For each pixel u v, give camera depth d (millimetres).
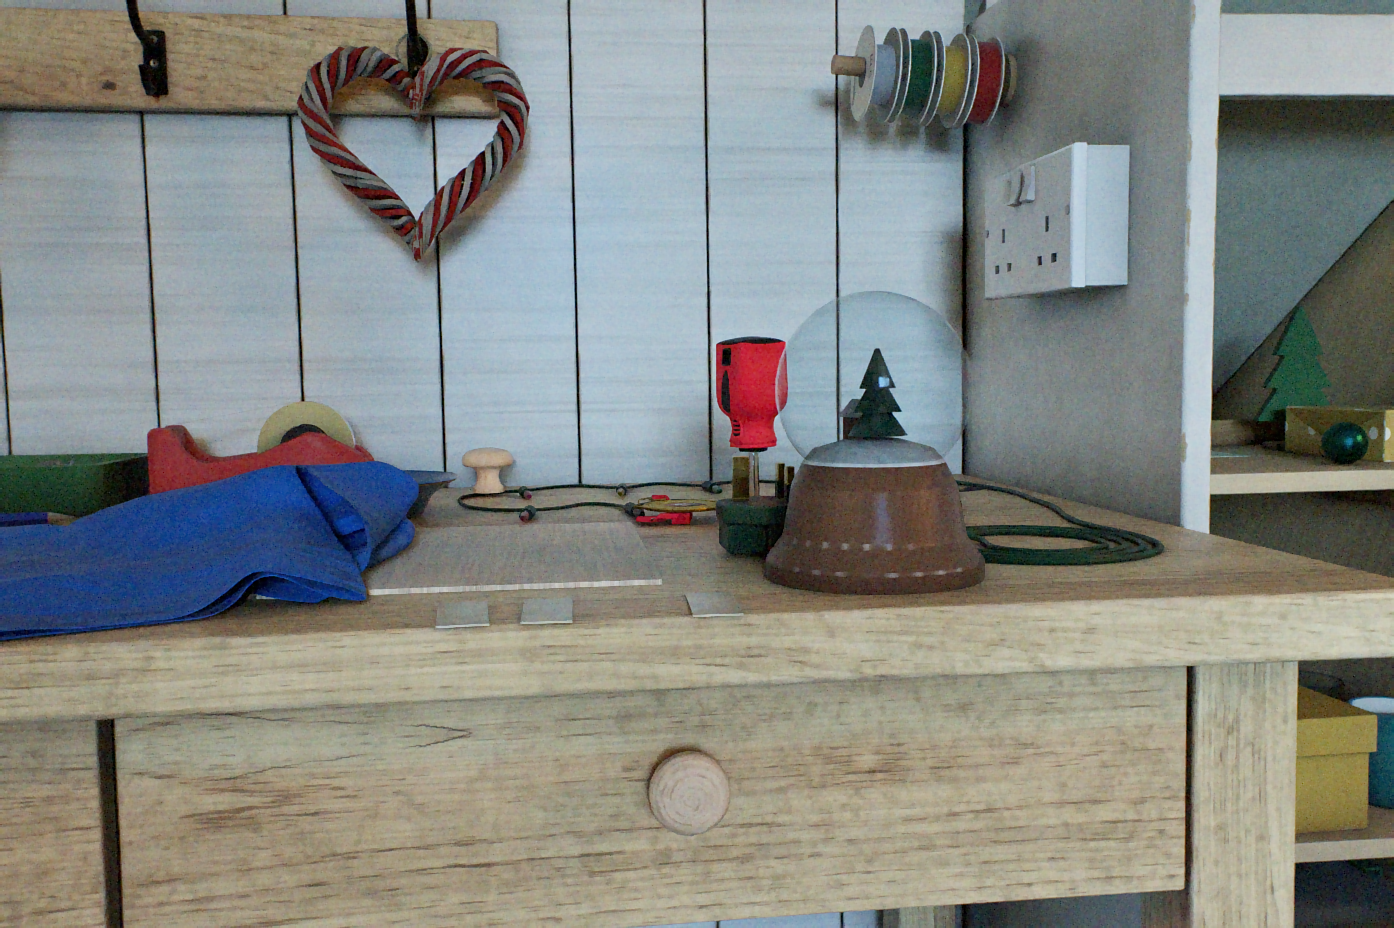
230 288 965
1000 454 976
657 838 512
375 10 963
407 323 985
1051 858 535
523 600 500
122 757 482
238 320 968
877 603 483
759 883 519
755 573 556
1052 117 866
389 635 448
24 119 937
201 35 931
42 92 920
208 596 485
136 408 964
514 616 468
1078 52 824
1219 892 546
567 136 989
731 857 517
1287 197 1316
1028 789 531
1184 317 700
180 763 485
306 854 494
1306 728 1155
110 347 958
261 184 962
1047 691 529
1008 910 987
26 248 945
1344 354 1414
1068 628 480
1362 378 1385
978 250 1013
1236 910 548
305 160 965
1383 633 497
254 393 974
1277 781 546
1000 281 869
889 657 472
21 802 479
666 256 1006
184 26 929
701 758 483
